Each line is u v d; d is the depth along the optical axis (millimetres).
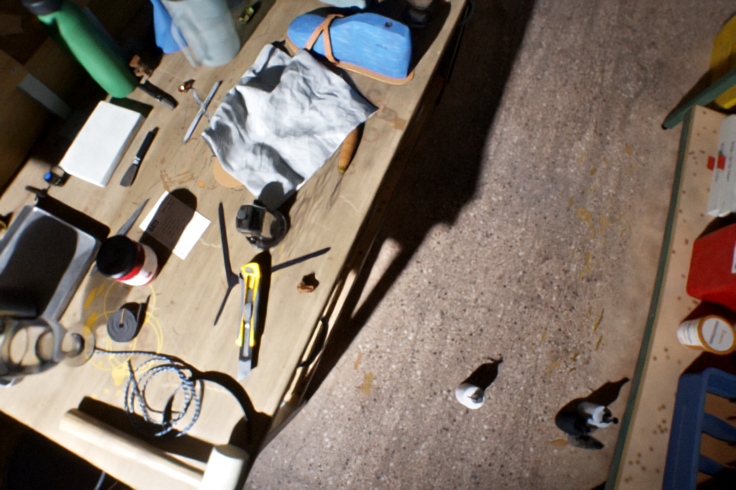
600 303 1409
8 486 1004
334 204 613
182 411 517
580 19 1814
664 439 1089
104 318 562
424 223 1505
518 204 1525
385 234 1493
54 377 536
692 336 1109
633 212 1514
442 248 1476
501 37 1772
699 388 1040
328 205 612
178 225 604
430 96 1437
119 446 484
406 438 1285
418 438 1284
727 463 1061
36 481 1065
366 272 1452
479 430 1288
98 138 631
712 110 1429
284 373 541
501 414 1302
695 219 1294
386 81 673
